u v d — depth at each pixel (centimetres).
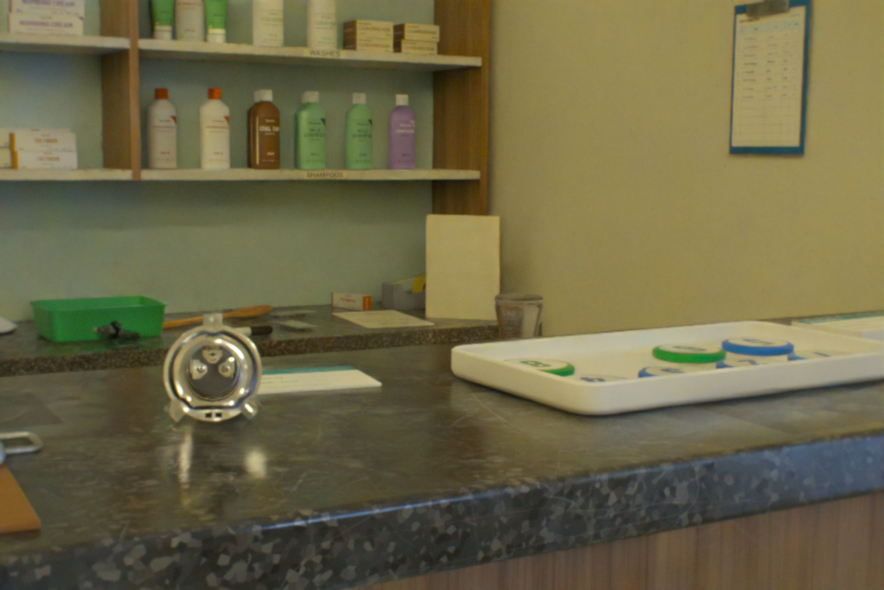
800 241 189.4
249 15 256.8
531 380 58.5
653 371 62.4
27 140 221.7
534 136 252.8
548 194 249.3
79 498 42.0
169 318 246.9
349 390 61.4
